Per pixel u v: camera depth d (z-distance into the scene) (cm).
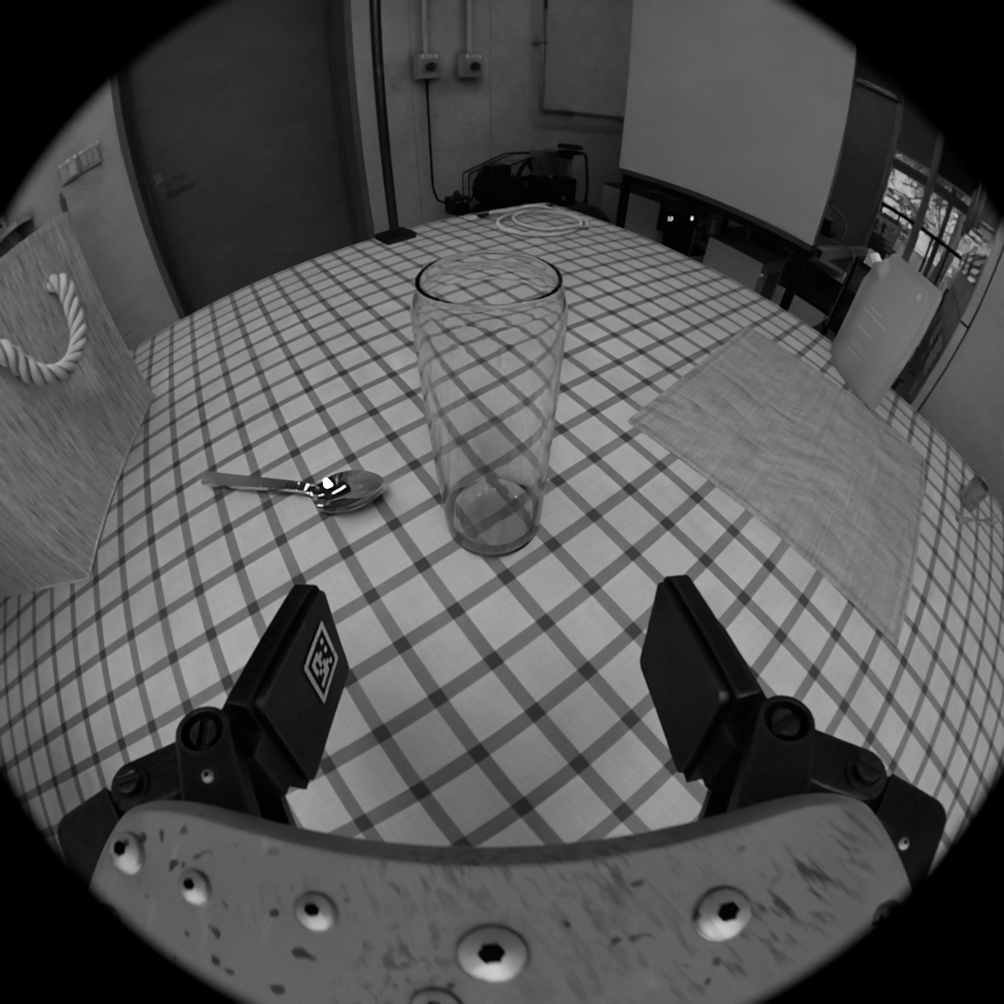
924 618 22.5
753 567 26.8
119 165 67.1
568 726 20.9
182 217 112.3
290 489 29.4
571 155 142.6
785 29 43.3
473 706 21.7
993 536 26.8
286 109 104.7
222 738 5.1
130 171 72.5
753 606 24.9
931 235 165.2
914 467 33.3
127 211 83.1
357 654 23.3
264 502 30.1
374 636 24.1
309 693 7.8
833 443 34.8
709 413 36.5
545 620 24.9
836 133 61.2
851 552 27.0
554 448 33.5
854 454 34.0
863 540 27.6
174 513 29.3
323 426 35.2
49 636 20.5
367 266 57.8
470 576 26.7
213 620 23.9
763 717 5.4
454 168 155.6
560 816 17.8
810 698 20.5
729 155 99.1
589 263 57.7
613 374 39.7
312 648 8.2
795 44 45.9
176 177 94.4
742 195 106.0
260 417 36.3
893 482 31.8
